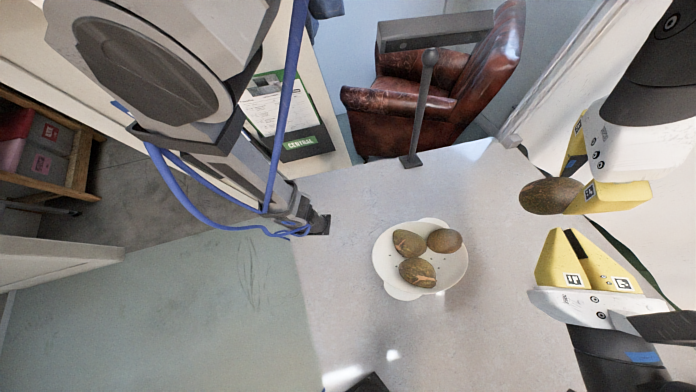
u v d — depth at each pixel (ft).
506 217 1.601
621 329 0.522
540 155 1.733
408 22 0.804
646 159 0.427
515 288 1.365
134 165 4.895
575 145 0.690
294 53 0.376
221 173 0.666
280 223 1.174
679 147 0.400
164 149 0.511
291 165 2.867
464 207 1.644
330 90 4.856
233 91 0.346
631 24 1.041
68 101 1.420
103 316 3.432
